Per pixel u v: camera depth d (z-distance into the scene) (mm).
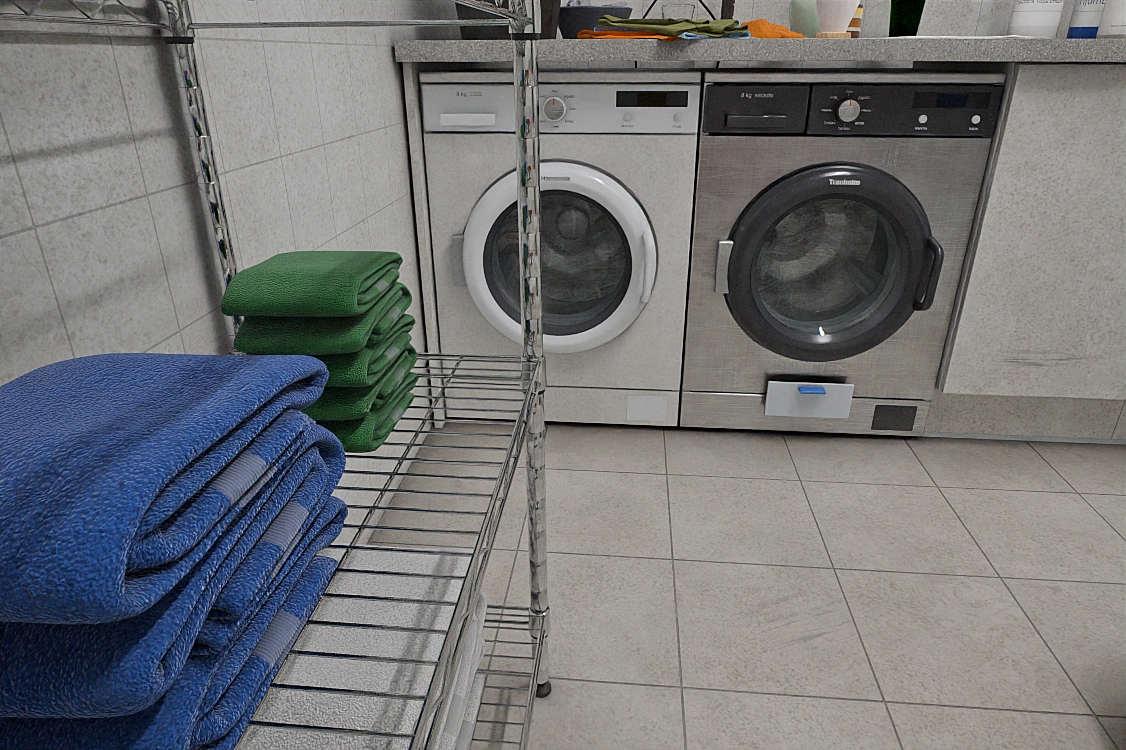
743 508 1489
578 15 1659
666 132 1496
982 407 1723
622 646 1142
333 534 501
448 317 1720
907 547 1368
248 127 907
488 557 547
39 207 589
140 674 301
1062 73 1357
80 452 311
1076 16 1637
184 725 331
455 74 1490
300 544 446
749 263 1554
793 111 1455
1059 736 984
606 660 1115
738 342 1677
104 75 656
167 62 745
